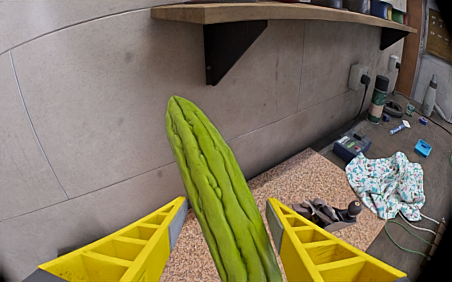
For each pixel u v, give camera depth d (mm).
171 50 369
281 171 625
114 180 419
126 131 391
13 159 287
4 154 273
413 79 1589
